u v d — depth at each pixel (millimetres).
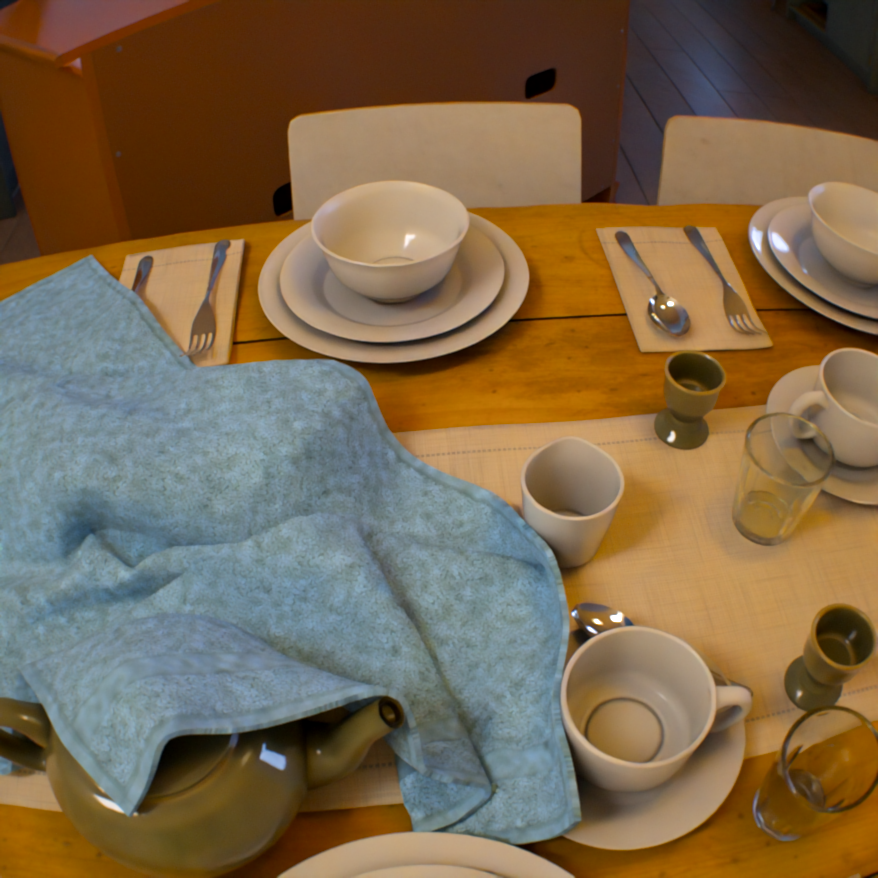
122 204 1194
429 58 1474
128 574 584
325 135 958
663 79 2917
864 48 2950
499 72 1631
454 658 574
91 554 588
